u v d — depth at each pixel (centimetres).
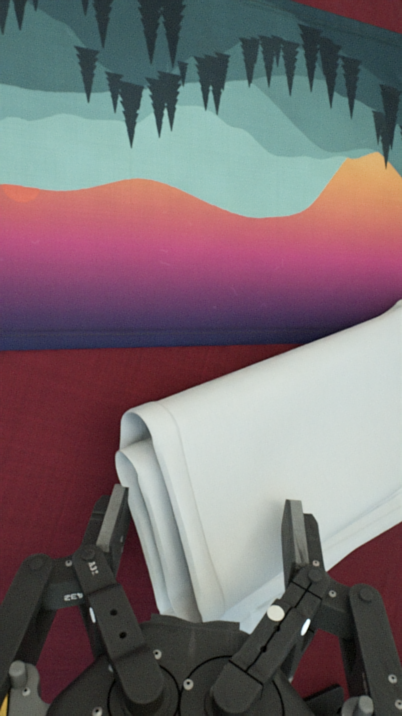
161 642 17.9
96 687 16.6
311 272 33.7
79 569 20.2
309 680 34.7
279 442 26.2
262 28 31.8
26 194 26.4
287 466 26.5
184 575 24.3
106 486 28.6
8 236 26.1
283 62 32.5
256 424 25.0
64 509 27.7
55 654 27.7
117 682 16.5
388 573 37.4
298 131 33.1
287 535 22.9
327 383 28.1
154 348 29.6
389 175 36.3
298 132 33.1
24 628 18.0
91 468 28.3
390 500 33.0
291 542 21.9
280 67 32.4
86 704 16.1
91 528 22.6
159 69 29.1
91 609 18.2
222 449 23.8
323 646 35.1
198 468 23.1
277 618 18.2
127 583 29.3
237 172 31.3
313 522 23.4
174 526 23.7
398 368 32.4
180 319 30.0
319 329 34.1
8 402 26.4
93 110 27.7
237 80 31.2
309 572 20.4
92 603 18.4
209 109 30.5
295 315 33.3
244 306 31.7
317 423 28.0
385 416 31.4
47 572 20.0
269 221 32.3
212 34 30.4
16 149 26.1
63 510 27.7
